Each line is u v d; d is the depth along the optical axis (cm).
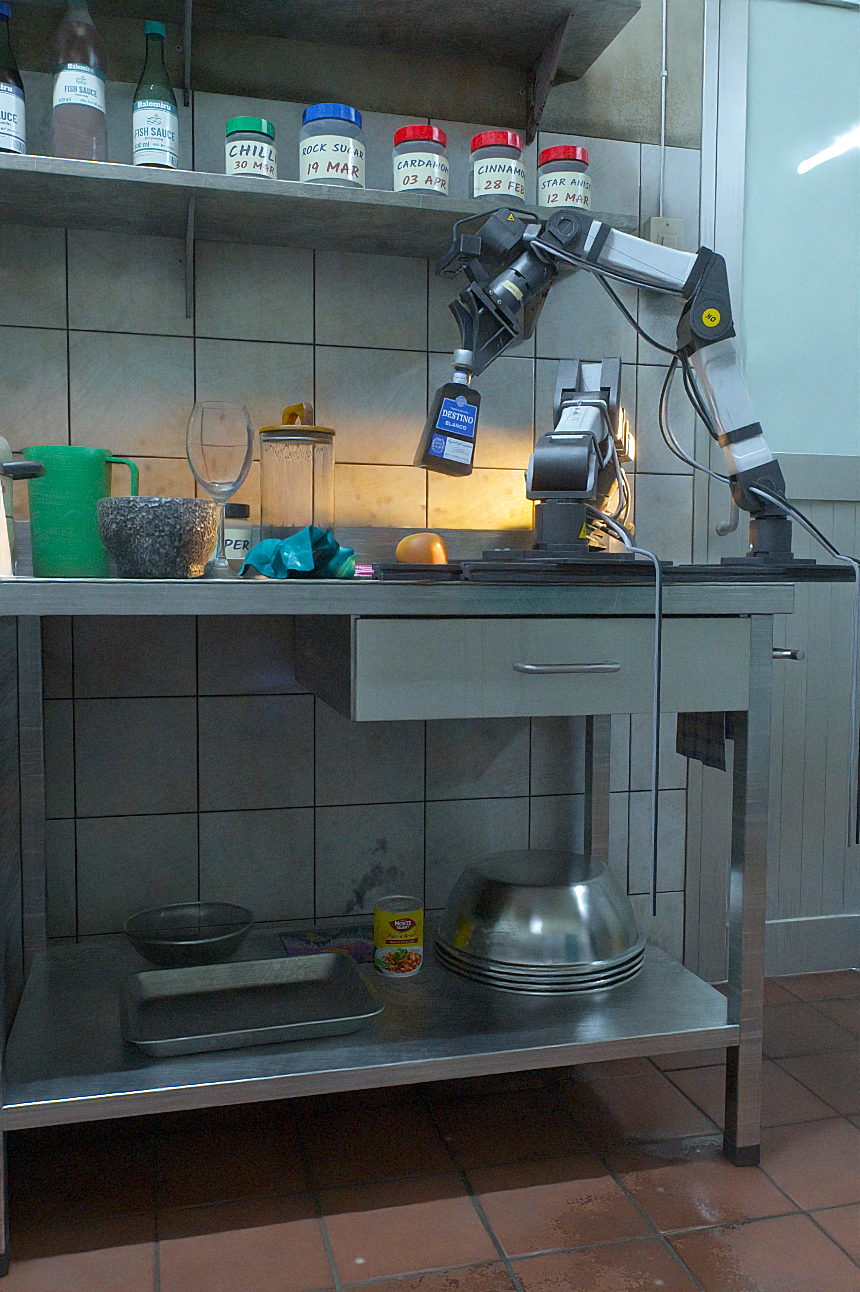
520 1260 127.5
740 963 146.1
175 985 155.4
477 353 158.2
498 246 159.9
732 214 202.8
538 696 134.2
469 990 158.1
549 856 177.5
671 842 207.6
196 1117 160.5
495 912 160.7
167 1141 153.8
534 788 199.7
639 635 137.1
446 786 195.3
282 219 167.6
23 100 158.5
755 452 161.6
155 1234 132.4
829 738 216.7
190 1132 156.3
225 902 186.5
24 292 172.1
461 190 189.0
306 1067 133.0
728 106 201.2
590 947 158.5
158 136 161.3
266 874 188.0
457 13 171.2
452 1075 136.4
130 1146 152.1
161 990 154.7
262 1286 122.5
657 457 201.7
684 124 198.9
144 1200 139.0
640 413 200.3
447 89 187.3
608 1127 158.4
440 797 195.2
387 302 187.0
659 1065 178.6
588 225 159.1
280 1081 130.8
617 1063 179.4
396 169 170.1
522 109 190.9
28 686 169.6
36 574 158.7
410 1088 170.2
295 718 187.5
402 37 178.9
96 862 180.6
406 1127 157.9
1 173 149.1
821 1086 171.8
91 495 157.8
